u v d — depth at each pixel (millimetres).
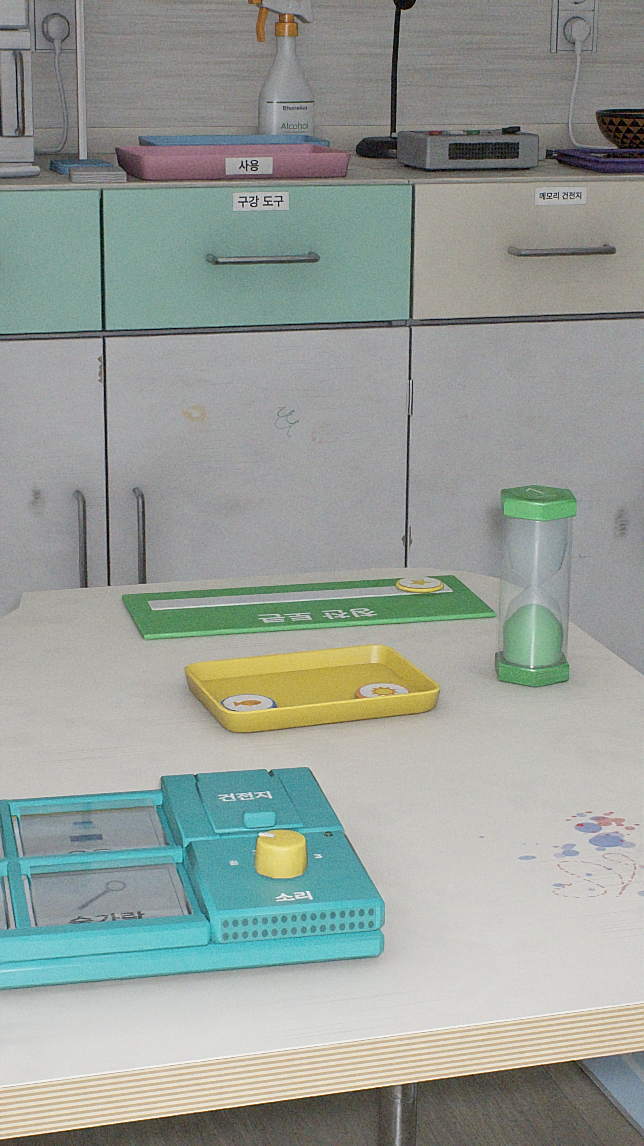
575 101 3119
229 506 2588
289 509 2612
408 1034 868
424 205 2553
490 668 1337
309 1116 1870
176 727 1224
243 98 2980
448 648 1377
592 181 2607
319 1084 862
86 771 1154
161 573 2587
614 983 912
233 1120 1863
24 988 902
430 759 1177
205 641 1387
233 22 2947
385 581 1519
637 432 2717
